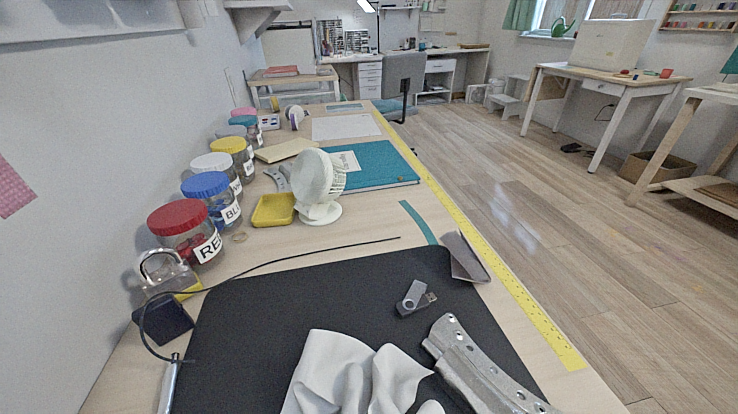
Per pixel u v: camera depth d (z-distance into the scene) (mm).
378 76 3977
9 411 207
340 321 319
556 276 1465
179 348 301
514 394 244
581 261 1547
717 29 1823
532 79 2807
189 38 626
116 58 378
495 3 3925
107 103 349
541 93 2923
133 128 392
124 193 356
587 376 265
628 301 1327
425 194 542
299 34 1764
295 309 334
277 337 305
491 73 4231
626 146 2510
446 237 371
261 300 347
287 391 261
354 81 4166
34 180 248
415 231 450
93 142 319
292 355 288
